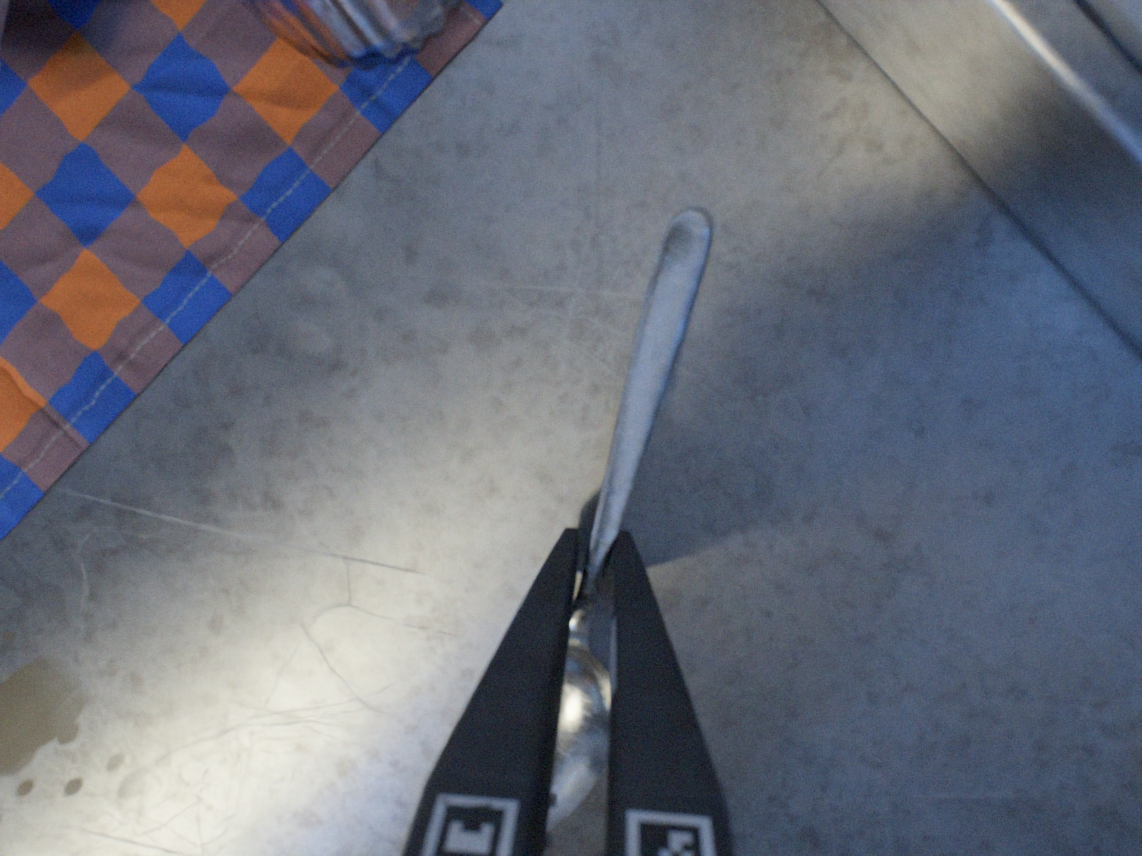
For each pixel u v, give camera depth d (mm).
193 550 227
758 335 210
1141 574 211
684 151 206
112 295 219
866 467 212
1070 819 219
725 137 205
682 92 205
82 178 216
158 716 233
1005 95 170
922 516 213
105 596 230
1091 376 206
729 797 225
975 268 205
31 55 213
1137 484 208
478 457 219
